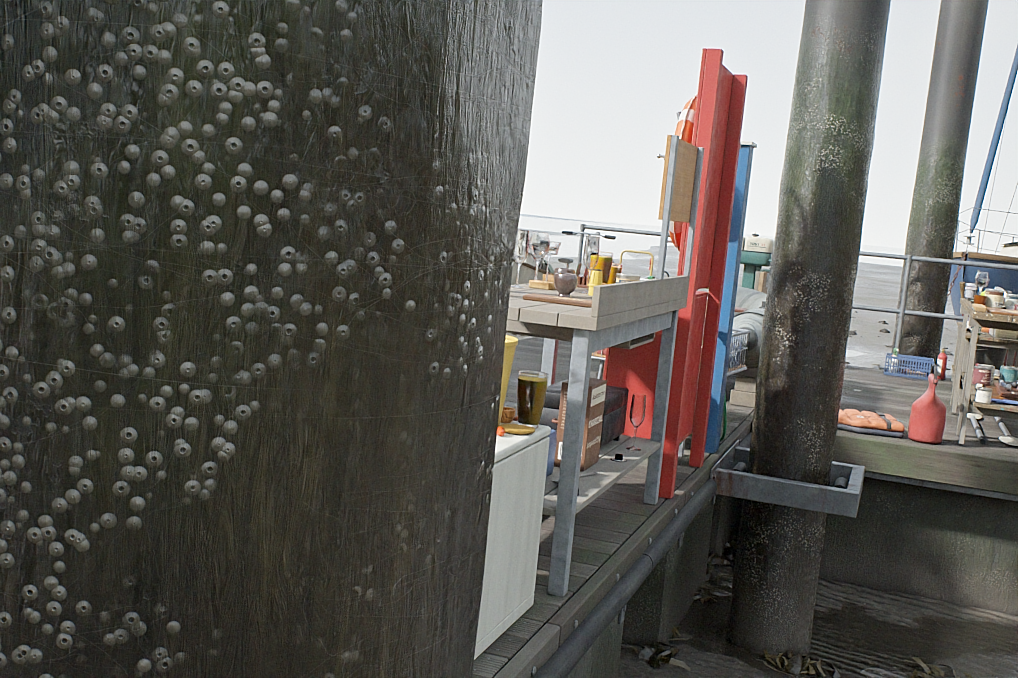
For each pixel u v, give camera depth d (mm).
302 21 591
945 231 10383
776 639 5740
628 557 3947
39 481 600
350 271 628
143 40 569
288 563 629
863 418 6913
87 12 568
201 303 594
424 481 684
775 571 5711
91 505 601
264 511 621
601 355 6520
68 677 614
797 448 5633
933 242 10392
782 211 5665
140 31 568
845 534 7059
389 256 642
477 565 774
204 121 582
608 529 4209
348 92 610
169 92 576
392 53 620
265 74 588
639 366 4828
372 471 652
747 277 10383
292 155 600
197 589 617
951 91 10263
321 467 631
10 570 609
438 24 635
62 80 573
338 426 634
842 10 5425
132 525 605
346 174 618
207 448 608
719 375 5770
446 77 646
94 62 571
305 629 638
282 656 635
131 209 582
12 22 577
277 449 620
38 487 600
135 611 611
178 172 583
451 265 675
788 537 5683
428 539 695
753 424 5824
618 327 3719
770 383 5689
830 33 5454
